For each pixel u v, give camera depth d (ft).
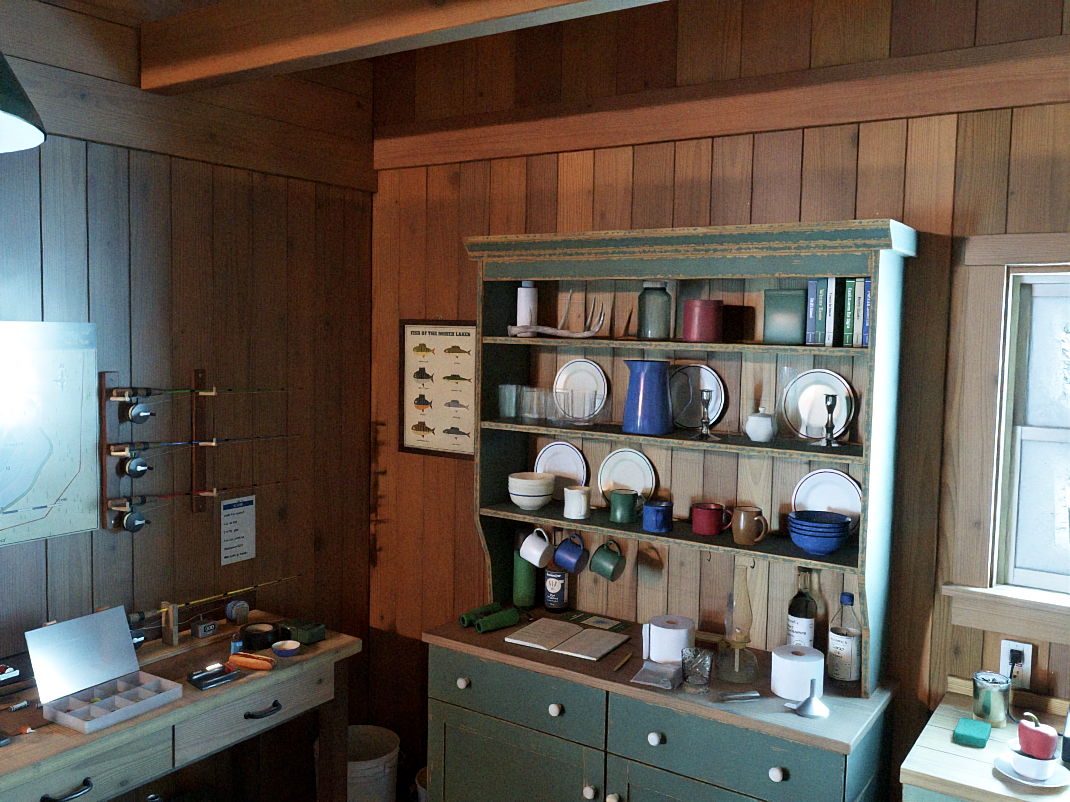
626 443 9.867
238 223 10.120
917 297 8.243
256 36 8.041
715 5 9.150
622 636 9.362
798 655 8.158
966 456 8.024
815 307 8.036
